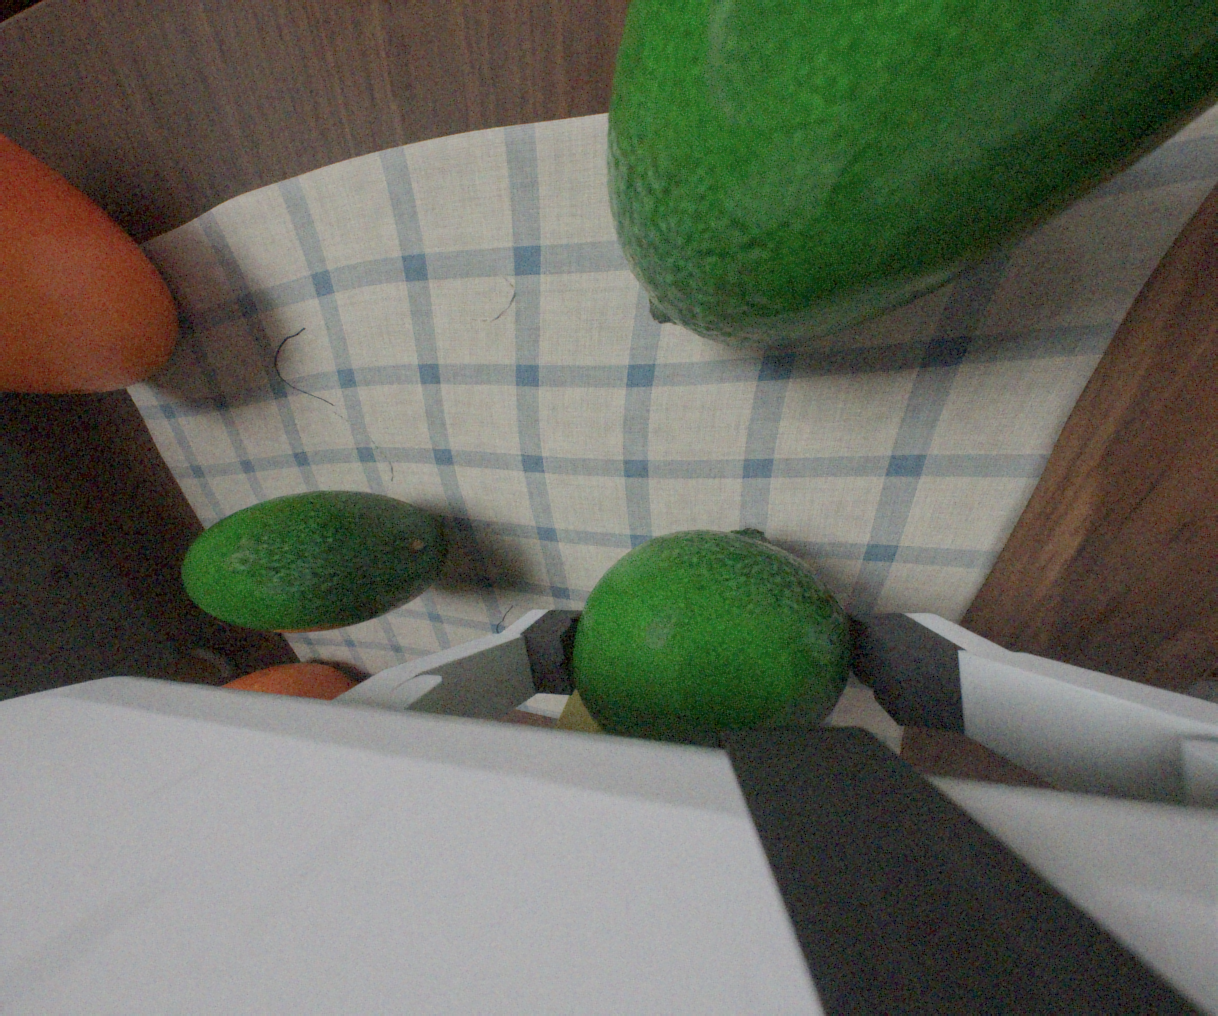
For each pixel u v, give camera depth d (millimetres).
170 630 194
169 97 72
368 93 64
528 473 91
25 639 186
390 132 66
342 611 71
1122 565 68
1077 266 51
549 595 109
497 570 110
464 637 130
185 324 96
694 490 82
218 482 124
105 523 158
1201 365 53
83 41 71
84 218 70
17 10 76
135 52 70
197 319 95
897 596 81
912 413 64
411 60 60
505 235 68
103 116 77
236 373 100
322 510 71
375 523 75
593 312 70
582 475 87
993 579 75
